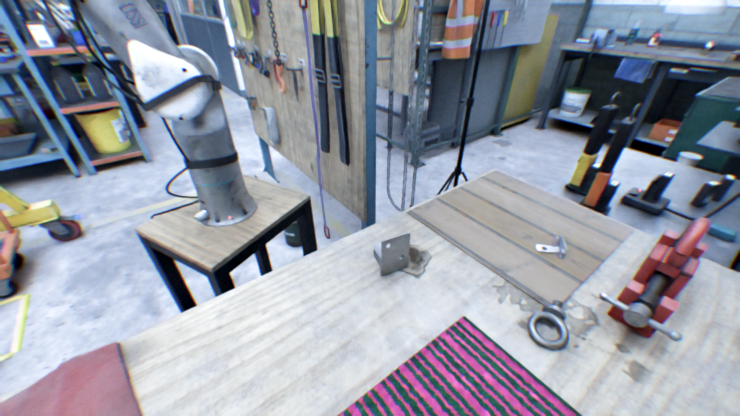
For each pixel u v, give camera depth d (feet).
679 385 1.208
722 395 1.179
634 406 1.146
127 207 7.424
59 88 7.831
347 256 1.796
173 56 1.947
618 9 10.579
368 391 1.172
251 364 1.271
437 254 1.813
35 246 6.269
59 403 1.097
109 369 1.213
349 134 4.126
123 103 8.421
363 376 1.232
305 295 1.563
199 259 2.441
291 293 1.573
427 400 1.147
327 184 5.257
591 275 1.682
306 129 5.158
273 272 1.691
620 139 2.376
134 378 1.223
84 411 1.079
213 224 2.775
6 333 4.665
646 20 10.134
